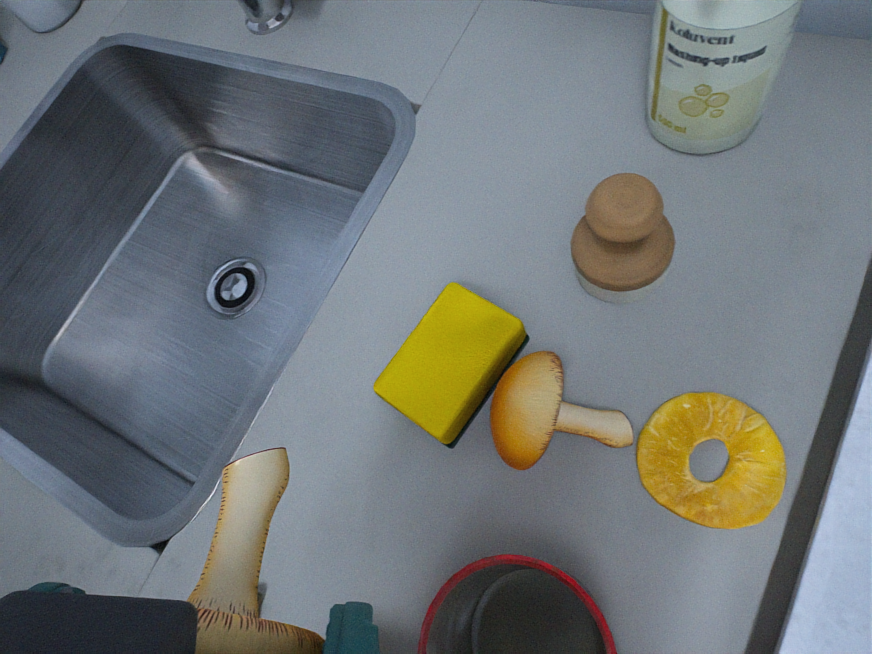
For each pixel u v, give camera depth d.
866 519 0.290
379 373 0.401
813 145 0.377
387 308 0.419
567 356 0.369
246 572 0.170
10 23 0.737
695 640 0.294
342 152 0.619
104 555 0.406
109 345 0.699
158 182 0.779
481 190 0.436
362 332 0.418
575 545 0.326
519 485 0.346
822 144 0.376
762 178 0.378
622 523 0.323
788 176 0.374
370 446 0.382
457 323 0.361
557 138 0.435
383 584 0.346
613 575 0.315
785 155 0.380
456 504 0.352
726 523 0.304
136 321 0.702
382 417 0.388
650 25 0.452
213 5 0.628
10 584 0.418
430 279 0.419
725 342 0.345
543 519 0.335
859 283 0.337
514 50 0.481
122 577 0.396
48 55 0.682
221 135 0.735
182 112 0.730
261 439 0.407
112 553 0.405
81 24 0.688
